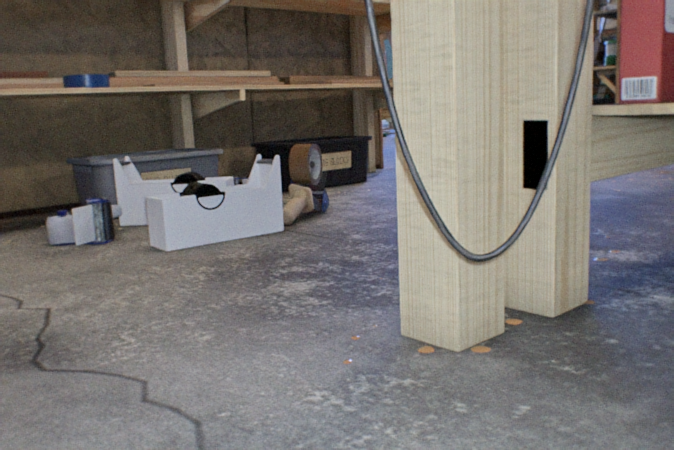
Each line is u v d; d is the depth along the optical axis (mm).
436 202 711
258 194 1453
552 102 776
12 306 986
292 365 706
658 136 993
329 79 2420
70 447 548
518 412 574
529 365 675
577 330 770
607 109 817
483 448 517
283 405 610
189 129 2193
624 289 925
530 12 779
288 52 2540
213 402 624
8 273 1209
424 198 619
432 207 620
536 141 800
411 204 739
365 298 943
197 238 1374
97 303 982
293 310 902
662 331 752
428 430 550
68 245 1458
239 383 665
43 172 1981
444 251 713
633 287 932
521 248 839
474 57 685
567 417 560
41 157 1973
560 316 823
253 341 787
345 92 2756
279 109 2540
